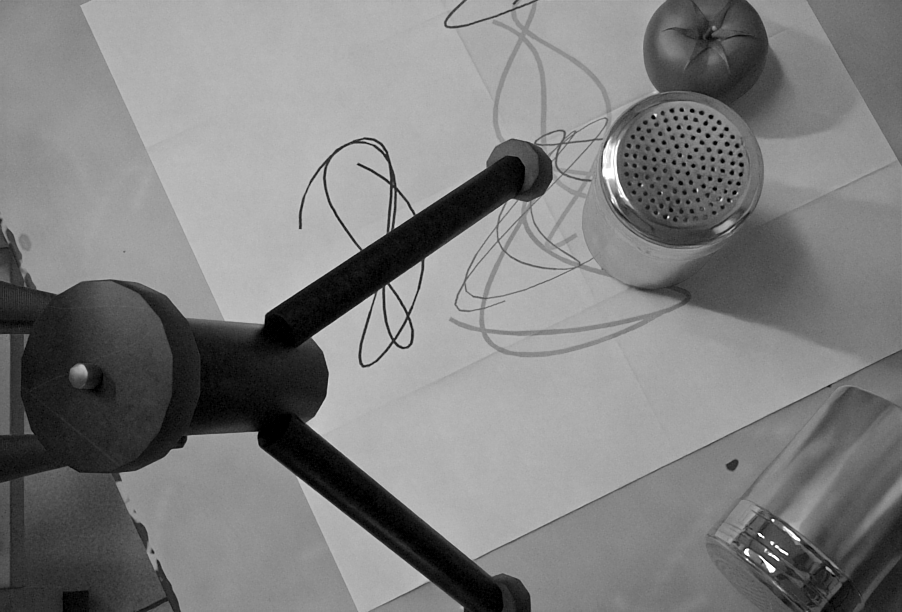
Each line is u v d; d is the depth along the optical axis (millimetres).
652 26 611
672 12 606
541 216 631
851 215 630
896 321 620
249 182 635
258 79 645
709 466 609
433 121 640
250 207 633
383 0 652
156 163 637
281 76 645
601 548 602
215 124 641
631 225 533
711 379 615
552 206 632
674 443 610
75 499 1351
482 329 621
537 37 648
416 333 621
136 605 1330
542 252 628
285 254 628
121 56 648
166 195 635
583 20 650
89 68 648
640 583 599
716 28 594
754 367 616
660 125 537
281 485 608
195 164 637
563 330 620
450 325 621
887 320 620
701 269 626
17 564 1149
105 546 1342
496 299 623
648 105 540
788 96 642
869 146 637
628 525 604
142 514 606
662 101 540
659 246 534
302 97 643
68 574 1336
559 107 641
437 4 652
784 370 616
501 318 622
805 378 615
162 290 626
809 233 629
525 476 607
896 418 548
